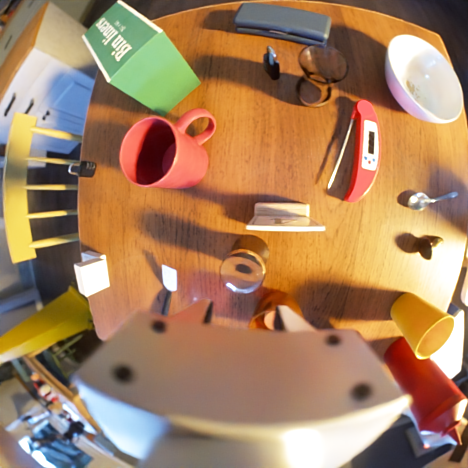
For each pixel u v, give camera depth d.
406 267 0.227
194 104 0.286
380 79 0.225
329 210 0.252
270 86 0.262
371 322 0.239
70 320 0.956
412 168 0.222
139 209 0.310
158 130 0.234
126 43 0.164
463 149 0.193
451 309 0.272
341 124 0.244
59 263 1.392
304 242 0.260
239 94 0.271
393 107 0.224
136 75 0.189
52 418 0.599
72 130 1.097
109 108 0.322
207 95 0.281
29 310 1.371
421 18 0.679
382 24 0.211
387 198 0.234
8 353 0.420
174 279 0.280
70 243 1.329
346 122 0.242
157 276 0.308
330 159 0.250
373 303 0.239
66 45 0.628
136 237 0.314
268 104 0.264
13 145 0.296
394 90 0.189
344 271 0.249
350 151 0.243
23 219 0.341
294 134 0.258
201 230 0.289
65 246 1.350
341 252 0.250
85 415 0.604
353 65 0.233
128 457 0.538
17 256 0.299
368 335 0.239
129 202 0.314
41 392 0.519
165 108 0.279
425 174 0.217
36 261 1.523
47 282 1.488
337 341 0.053
